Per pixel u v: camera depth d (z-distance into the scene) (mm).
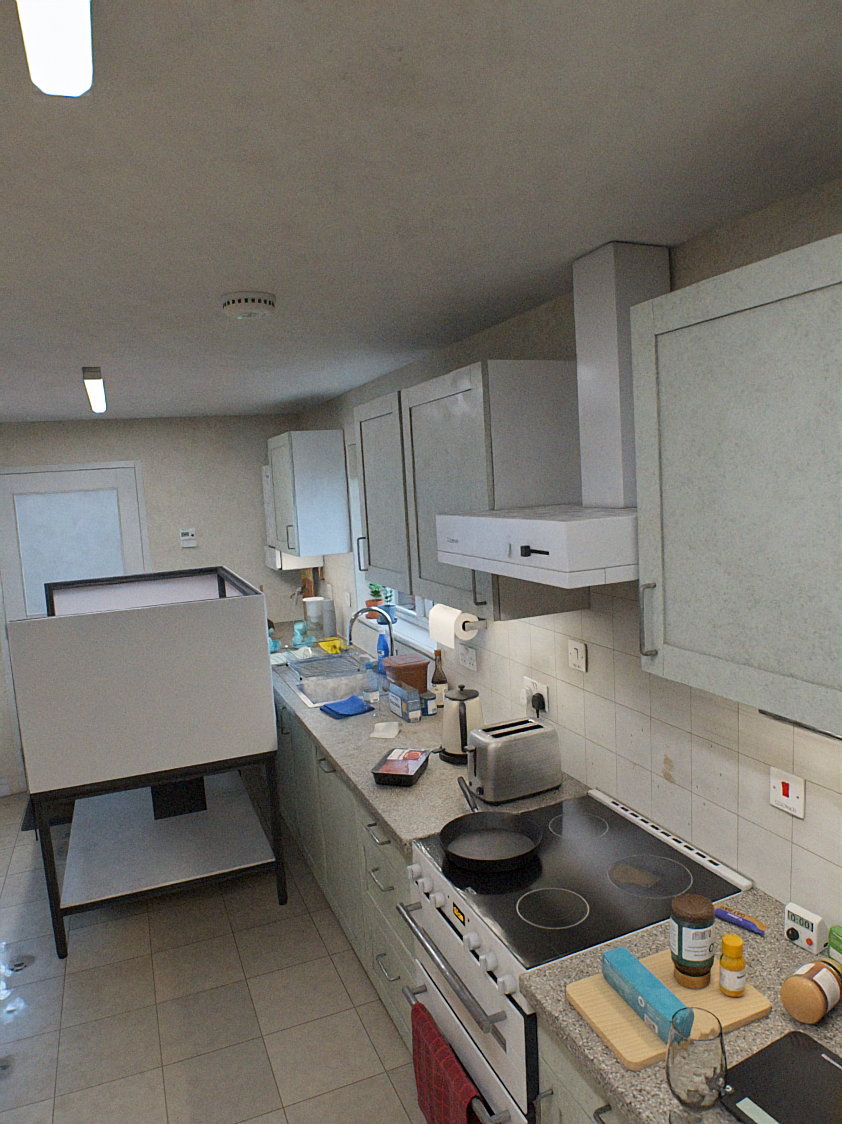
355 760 2527
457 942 1671
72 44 702
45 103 806
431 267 1750
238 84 887
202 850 3304
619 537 1401
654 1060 1134
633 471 1671
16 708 4588
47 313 1929
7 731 4575
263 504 5104
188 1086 2224
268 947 2932
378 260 1669
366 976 2725
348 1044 2381
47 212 1243
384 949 2349
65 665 2818
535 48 846
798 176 1271
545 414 2013
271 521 4878
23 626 2752
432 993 1864
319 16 762
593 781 2176
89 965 2850
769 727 1541
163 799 3645
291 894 3321
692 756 1770
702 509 1253
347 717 2999
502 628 2624
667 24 805
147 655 2932
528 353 2309
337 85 906
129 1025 2505
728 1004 1231
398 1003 2288
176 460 4861
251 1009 2570
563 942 1468
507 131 1060
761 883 1593
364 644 4185
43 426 4538
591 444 1754
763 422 1116
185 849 3320
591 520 1374
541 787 2158
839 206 1283
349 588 4359
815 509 1044
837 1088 1033
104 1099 2176
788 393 1068
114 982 2742
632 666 1958
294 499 4109
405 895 2094
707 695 1706
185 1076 2265
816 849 1449
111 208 1251
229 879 3476
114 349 2478
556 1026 1256
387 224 1433
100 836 3481
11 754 4592
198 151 1062
